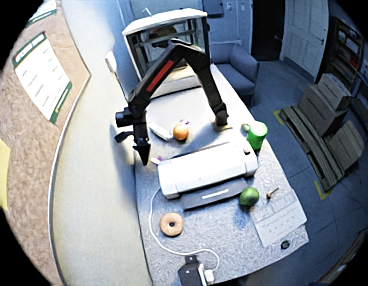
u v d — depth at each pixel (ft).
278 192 1.647
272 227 1.412
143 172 2.078
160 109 2.779
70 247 0.533
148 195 1.873
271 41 11.448
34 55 0.427
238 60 5.263
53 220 0.514
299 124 5.067
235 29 6.646
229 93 2.796
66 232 0.577
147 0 4.266
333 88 3.392
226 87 2.915
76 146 1.009
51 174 0.618
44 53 0.542
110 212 1.215
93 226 0.887
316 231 3.074
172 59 1.284
